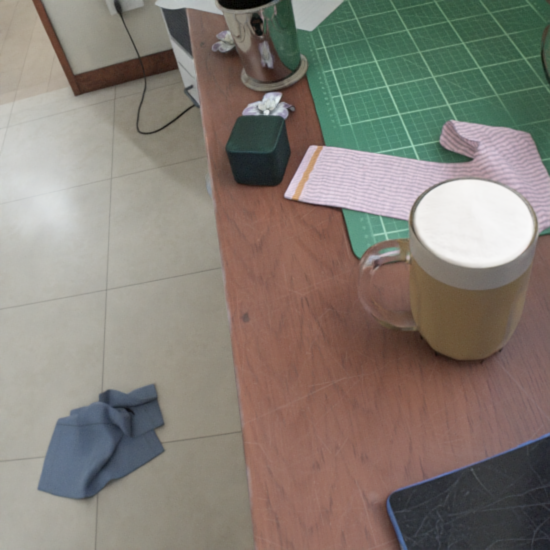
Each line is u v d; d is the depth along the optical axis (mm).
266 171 591
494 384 395
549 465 335
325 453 402
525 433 364
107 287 1697
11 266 1876
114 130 2234
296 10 827
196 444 1286
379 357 440
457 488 347
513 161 512
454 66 645
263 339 484
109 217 1903
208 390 1373
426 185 535
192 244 1716
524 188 476
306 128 652
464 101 601
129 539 1176
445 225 359
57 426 1414
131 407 1394
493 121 569
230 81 758
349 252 518
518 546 309
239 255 555
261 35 669
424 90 632
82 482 1270
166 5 984
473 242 345
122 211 1905
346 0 809
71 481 1304
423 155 567
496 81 607
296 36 696
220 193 621
